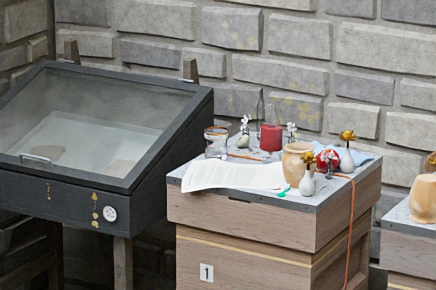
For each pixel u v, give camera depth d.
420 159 4.282
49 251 4.827
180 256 3.975
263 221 3.763
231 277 3.902
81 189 4.072
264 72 4.469
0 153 4.230
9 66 4.687
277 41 4.411
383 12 4.195
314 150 4.058
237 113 4.562
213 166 3.957
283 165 3.772
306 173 3.708
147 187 4.077
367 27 4.236
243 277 3.880
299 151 3.734
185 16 4.563
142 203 4.065
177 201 3.895
